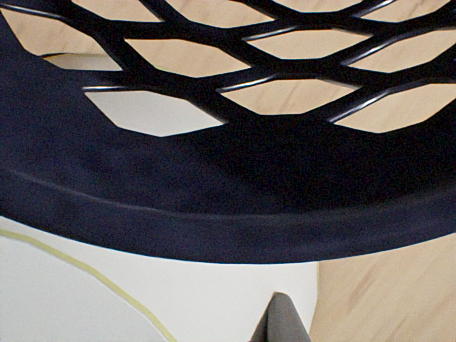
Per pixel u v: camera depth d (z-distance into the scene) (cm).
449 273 19.7
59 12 13.0
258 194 10.6
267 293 16.9
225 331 15.3
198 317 14.9
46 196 10.5
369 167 10.6
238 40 13.5
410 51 18.5
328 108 11.8
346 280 20.1
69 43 19.5
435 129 10.7
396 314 20.2
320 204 10.3
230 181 10.8
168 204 10.5
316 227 10.1
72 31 19.4
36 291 14.1
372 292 20.1
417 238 9.9
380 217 10.0
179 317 14.5
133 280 14.3
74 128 11.4
